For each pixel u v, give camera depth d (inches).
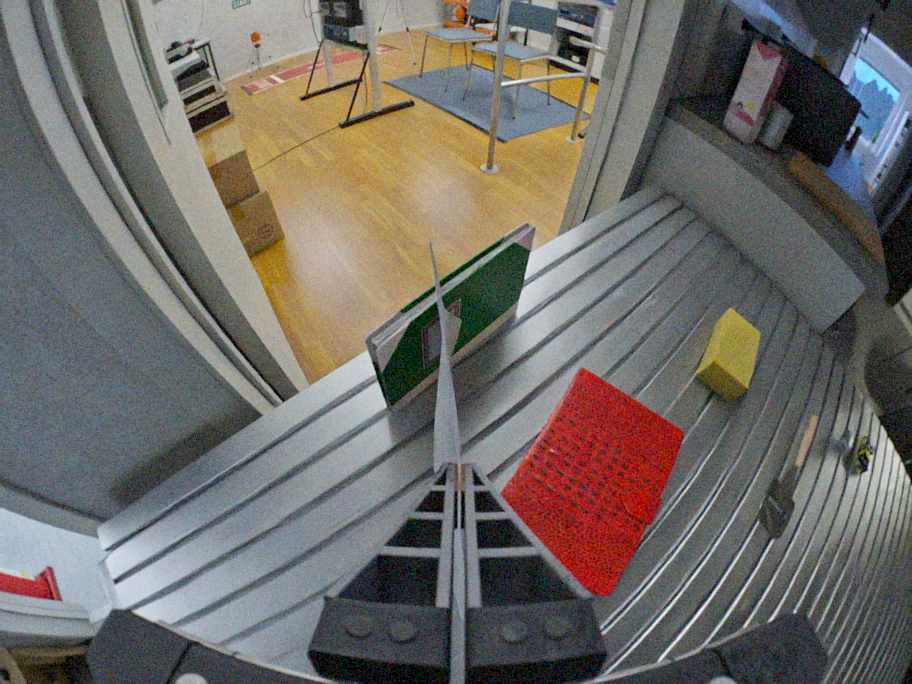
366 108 93.85
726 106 26.05
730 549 12.74
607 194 31.46
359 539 13.68
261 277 57.94
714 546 13.00
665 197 27.15
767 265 23.33
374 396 17.22
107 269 8.11
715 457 15.45
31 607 13.84
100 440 11.88
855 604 8.36
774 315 20.75
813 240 18.34
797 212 18.64
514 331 19.33
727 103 26.95
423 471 15.40
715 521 13.64
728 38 20.74
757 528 13.09
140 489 15.99
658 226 24.82
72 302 7.57
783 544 12.29
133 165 10.55
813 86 17.77
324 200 68.94
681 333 19.57
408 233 63.55
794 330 20.29
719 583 11.92
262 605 11.61
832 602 9.24
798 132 22.57
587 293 20.88
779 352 18.99
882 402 44.90
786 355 18.91
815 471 14.28
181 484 14.10
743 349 16.72
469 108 93.43
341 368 17.94
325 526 13.87
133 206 10.00
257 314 28.93
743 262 23.54
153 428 14.27
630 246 23.37
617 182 29.71
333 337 51.92
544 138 85.16
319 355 50.29
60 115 4.95
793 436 16.16
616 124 26.11
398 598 2.75
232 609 11.26
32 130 3.69
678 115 23.37
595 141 28.99
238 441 15.61
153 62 15.34
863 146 109.82
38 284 6.42
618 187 29.94
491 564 2.62
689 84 23.11
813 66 16.30
